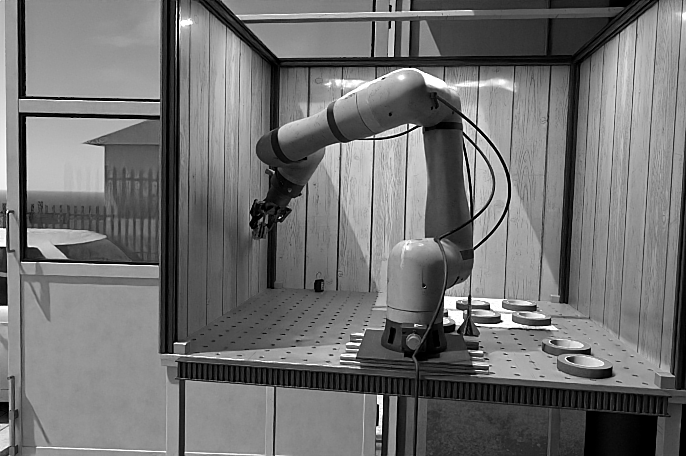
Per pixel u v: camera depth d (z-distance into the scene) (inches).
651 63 53.27
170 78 48.28
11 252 97.28
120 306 98.47
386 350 49.07
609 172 63.85
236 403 99.09
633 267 55.92
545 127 79.11
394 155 82.37
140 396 99.39
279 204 66.78
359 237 83.82
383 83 49.66
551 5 92.46
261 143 59.44
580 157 75.41
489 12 61.19
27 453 100.25
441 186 54.76
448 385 45.13
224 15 59.98
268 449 86.06
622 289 58.65
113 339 98.86
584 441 95.86
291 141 56.95
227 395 99.04
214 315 63.05
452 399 45.11
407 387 45.62
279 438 99.31
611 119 63.79
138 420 99.67
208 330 58.53
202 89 57.30
